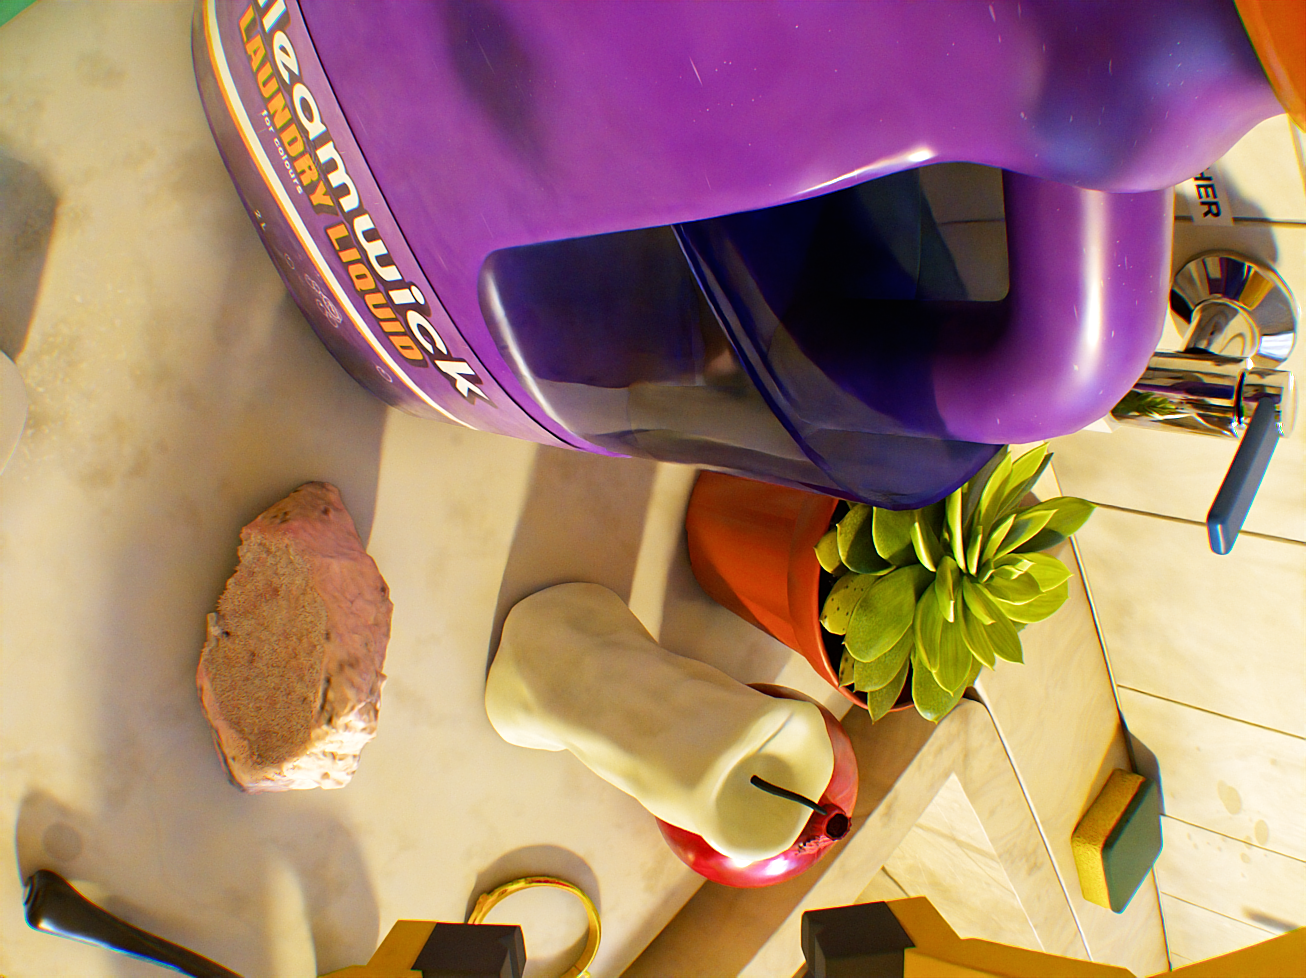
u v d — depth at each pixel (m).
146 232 0.221
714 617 0.367
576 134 0.107
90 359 0.217
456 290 0.161
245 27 0.165
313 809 0.276
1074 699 0.507
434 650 0.296
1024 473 0.287
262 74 0.169
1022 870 0.511
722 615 0.369
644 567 0.343
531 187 0.122
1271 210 0.260
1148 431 0.376
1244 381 0.258
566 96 0.104
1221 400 0.261
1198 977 0.054
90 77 0.200
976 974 0.078
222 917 0.258
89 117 0.203
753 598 0.319
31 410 0.208
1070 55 0.072
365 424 0.272
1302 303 0.275
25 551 0.211
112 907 0.234
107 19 0.198
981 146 0.084
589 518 0.325
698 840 0.316
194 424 0.239
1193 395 0.269
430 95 0.126
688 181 0.099
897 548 0.282
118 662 0.232
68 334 0.212
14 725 0.212
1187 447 0.365
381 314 0.197
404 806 0.296
